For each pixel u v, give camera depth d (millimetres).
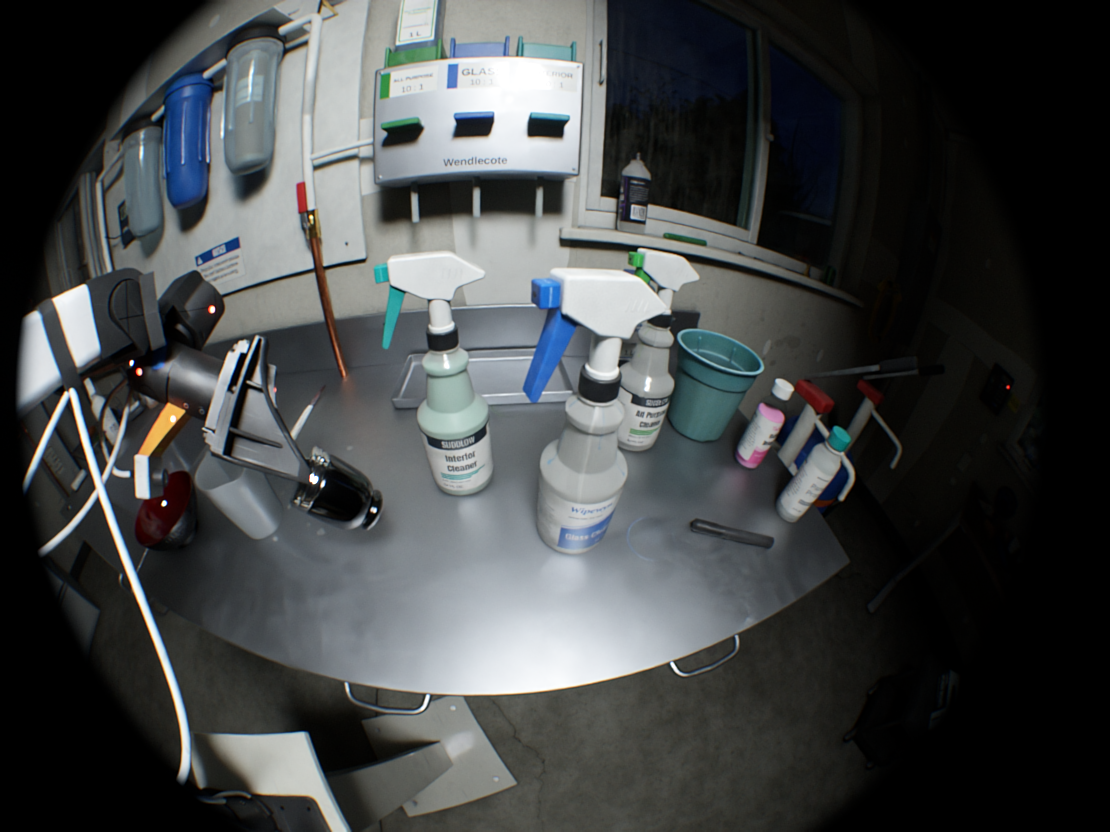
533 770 495
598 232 557
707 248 591
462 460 362
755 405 960
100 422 69
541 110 336
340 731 495
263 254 468
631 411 442
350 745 461
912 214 434
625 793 393
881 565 847
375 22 225
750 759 376
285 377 641
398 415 539
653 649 237
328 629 227
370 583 285
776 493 396
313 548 305
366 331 635
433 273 262
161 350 121
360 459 443
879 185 426
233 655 554
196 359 148
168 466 502
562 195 534
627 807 342
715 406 448
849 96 300
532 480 433
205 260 418
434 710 649
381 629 243
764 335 783
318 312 599
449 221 540
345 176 426
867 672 426
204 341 176
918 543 701
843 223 646
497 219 551
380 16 217
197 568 217
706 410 460
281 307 568
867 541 1011
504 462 459
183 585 186
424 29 222
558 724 644
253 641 180
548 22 285
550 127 356
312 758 110
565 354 738
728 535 333
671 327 723
